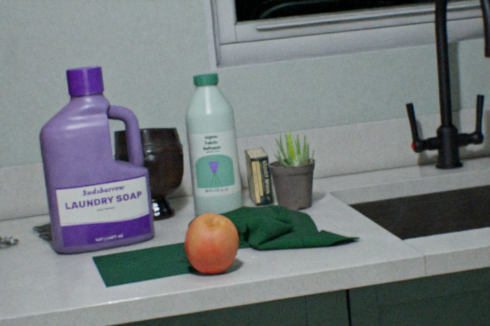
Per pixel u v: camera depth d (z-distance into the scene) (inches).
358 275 52.65
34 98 72.48
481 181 74.20
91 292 52.25
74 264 58.29
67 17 72.06
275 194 72.55
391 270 52.98
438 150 76.15
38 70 72.23
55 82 72.60
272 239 58.32
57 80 72.60
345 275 52.51
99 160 60.06
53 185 59.98
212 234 52.40
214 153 65.93
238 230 58.99
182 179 68.41
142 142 65.99
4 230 69.33
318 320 54.07
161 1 73.21
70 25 72.19
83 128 59.57
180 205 71.95
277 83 75.87
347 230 60.02
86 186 60.01
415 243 55.63
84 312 50.05
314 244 56.56
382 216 72.95
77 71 59.75
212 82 66.08
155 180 66.36
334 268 52.36
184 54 74.14
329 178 76.54
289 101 76.27
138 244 61.60
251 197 71.69
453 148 75.53
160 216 67.60
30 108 72.53
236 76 75.16
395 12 80.98
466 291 55.56
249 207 63.75
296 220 62.15
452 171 74.63
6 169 72.23
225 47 78.88
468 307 56.07
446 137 75.38
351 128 76.91
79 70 59.74
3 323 49.33
